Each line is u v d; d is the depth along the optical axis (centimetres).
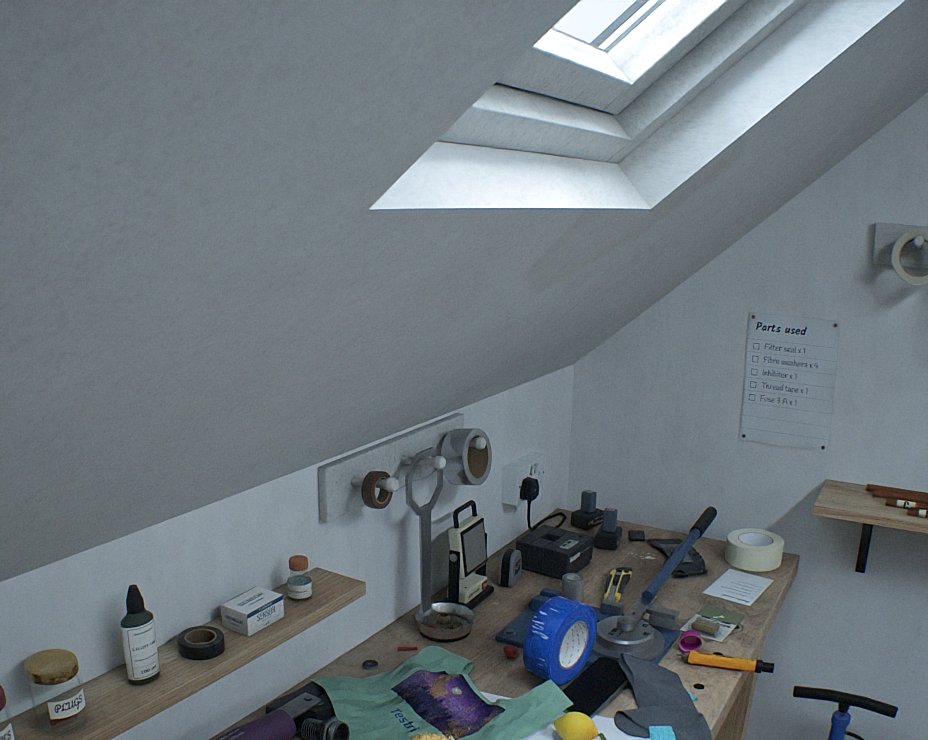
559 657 131.6
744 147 104.2
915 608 172.2
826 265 173.4
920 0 85.8
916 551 170.7
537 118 79.4
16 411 53.5
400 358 102.2
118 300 48.6
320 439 118.4
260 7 32.7
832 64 90.7
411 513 158.5
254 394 81.5
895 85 125.6
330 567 139.8
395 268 71.9
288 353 76.2
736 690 133.7
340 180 51.4
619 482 211.4
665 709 123.8
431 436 157.3
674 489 203.2
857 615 180.7
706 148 100.0
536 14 45.4
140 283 48.4
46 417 57.3
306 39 36.5
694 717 122.1
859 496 168.6
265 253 54.7
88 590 99.5
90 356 53.0
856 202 167.0
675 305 195.4
